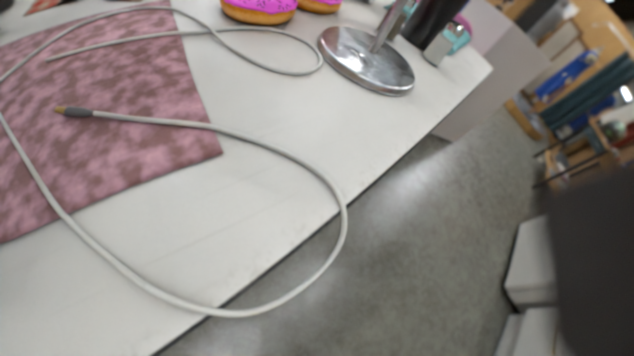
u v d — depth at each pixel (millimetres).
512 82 952
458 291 998
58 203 97
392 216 1071
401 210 1104
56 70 129
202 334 643
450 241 1119
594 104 1894
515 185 1663
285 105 183
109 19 174
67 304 80
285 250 133
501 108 2448
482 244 1194
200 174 137
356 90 221
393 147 199
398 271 954
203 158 140
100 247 97
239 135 153
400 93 236
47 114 113
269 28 228
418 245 1045
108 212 109
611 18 1416
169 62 167
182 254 114
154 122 137
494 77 959
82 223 100
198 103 157
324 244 914
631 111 1079
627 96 1391
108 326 84
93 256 96
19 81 112
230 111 165
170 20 195
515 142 2113
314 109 190
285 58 213
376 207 1066
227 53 194
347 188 164
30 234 84
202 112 154
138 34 174
